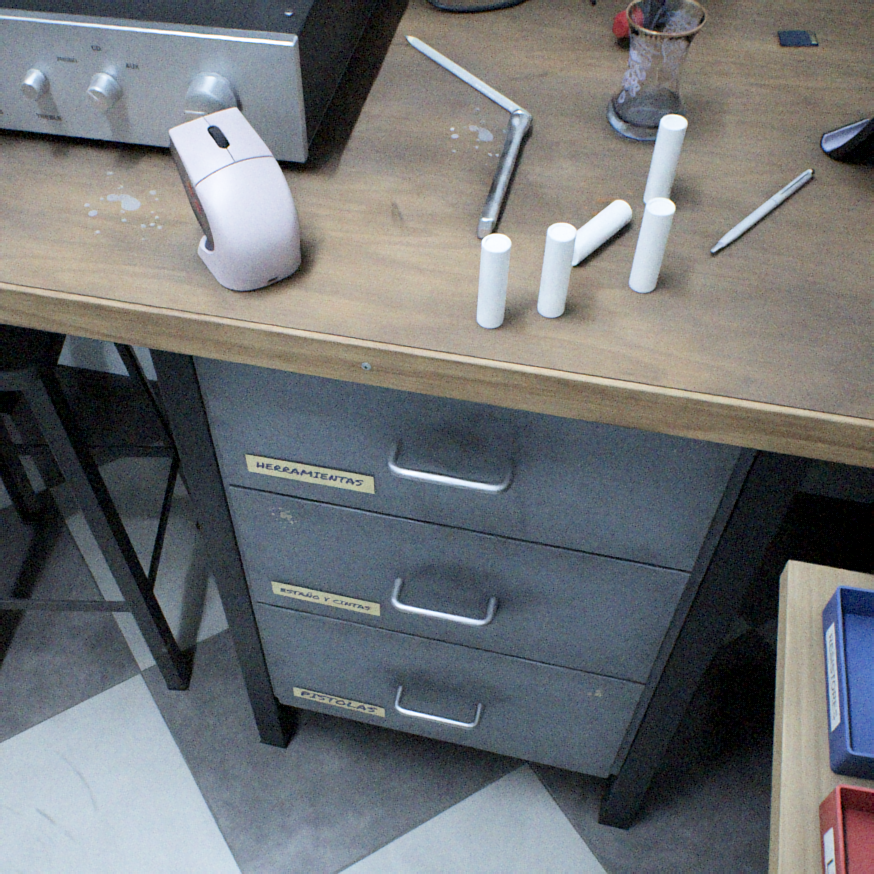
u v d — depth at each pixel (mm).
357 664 1188
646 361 686
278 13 759
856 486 1601
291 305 733
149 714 1545
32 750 1519
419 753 1490
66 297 749
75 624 1644
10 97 831
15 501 1704
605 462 797
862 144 800
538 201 791
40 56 793
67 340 1827
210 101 765
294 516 973
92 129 837
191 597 1665
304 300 736
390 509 923
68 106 824
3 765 1506
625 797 1326
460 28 945
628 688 1067
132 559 1346
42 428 1142
